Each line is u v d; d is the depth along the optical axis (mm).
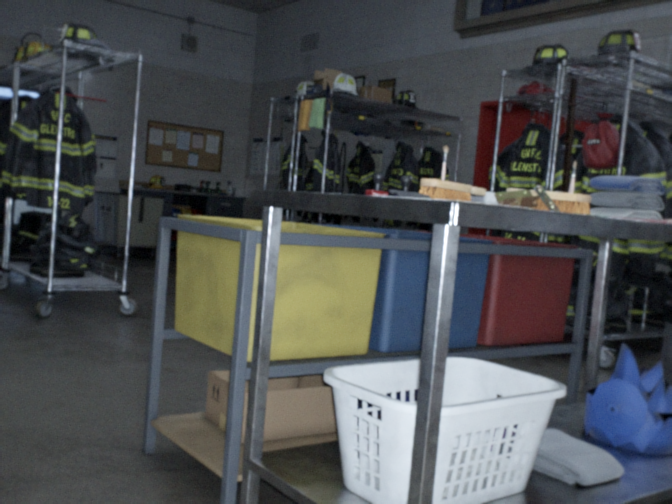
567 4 6970
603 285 2743
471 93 8093
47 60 5326
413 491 1387
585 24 6947
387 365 1914
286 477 1773
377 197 1485
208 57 11487
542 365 4499
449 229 1345
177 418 2426
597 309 2758
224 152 11820
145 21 10827
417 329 2369
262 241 1864
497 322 2602
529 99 5306
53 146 5391
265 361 1873
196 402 3045
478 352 2492
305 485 1733
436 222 1345
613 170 4637
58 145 4574
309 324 2107
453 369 2065
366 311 2229
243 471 1902
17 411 2722
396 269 2280
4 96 11381
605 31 6771
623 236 1630
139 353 3863
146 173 11072
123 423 2691
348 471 1716
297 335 2086
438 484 1591
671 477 2019
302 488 1713
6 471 2157
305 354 2113
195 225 2151
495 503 1724
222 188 11865
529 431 1902
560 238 5260
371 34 9549
